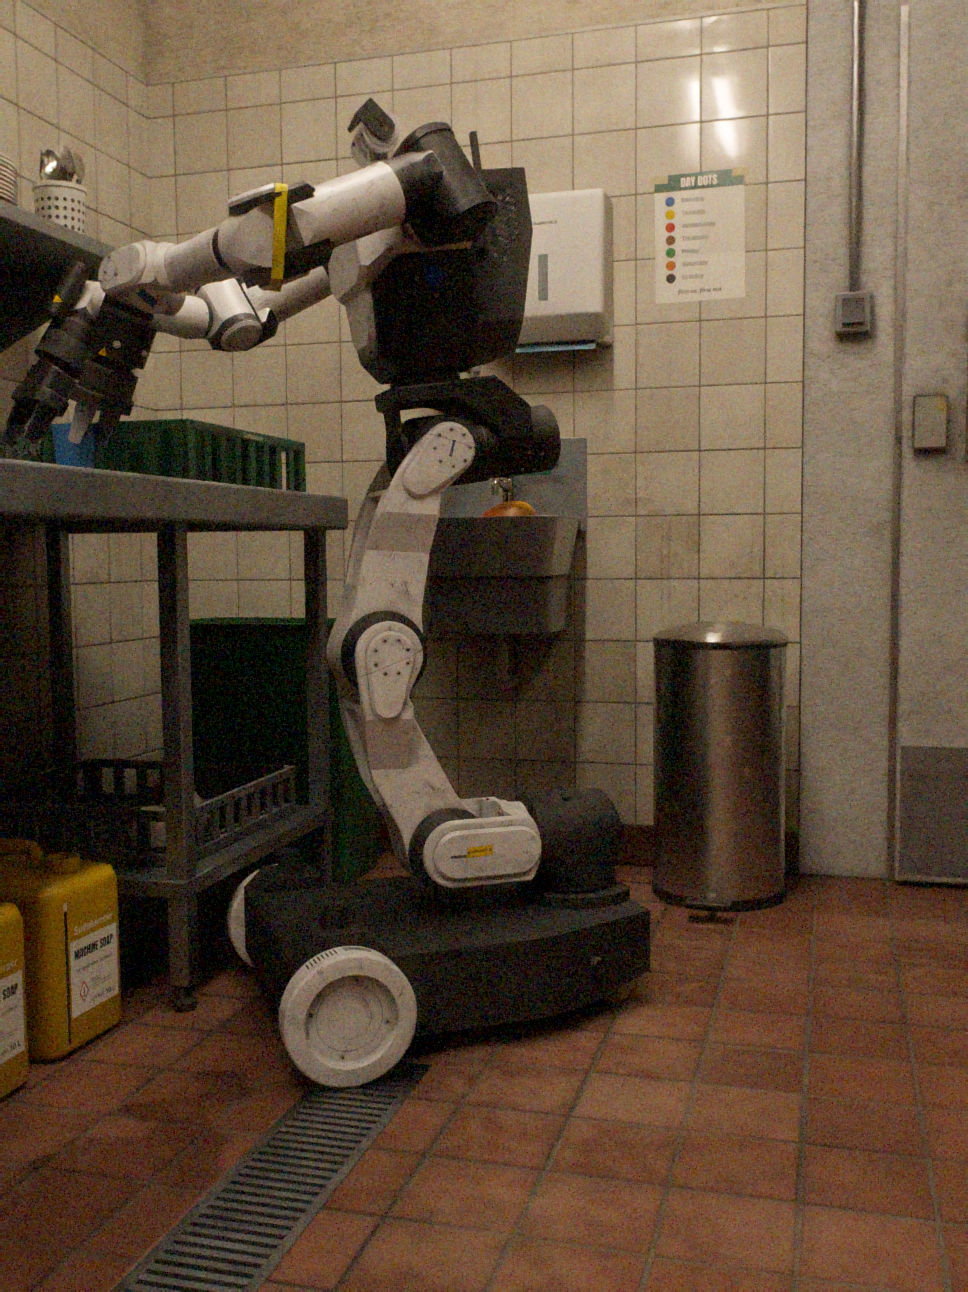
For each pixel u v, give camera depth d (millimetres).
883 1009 2119
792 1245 1400
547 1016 1989
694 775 2701
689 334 2977
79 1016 1963
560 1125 1701
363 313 1992
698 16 2914
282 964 1906
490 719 3185
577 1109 1751
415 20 3108
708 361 2970
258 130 3233
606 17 2982
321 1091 1814
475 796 3212
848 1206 1482
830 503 2928
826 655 2957
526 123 3044
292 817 2614
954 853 2849
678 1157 1610
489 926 2038
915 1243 1403
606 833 2173
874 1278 1336
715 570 3003
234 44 3242
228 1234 1433
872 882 2930
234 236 1722
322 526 2552
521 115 3046
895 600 2900
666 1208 1482
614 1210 1479
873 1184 1533
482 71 3063
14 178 2315
